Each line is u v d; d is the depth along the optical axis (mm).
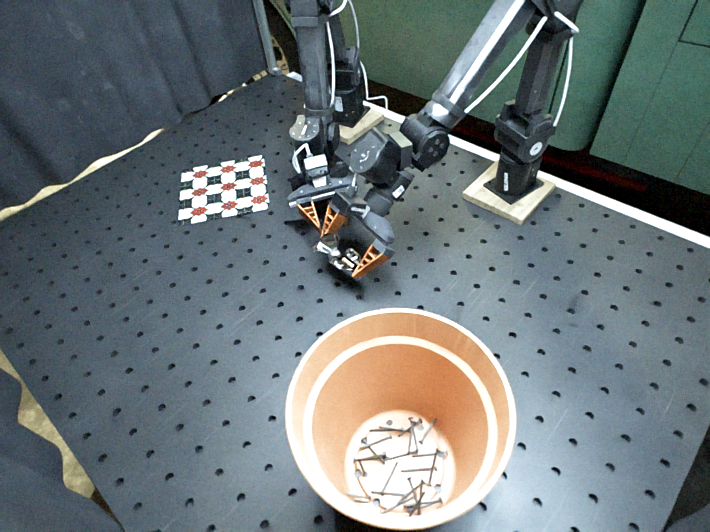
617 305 790
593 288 816
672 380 699
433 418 674
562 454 643
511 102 856
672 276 819
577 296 808
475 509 608
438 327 560
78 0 990
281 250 937
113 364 796
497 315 796
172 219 1024
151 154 1192
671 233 882
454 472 636
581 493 611
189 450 689
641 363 720
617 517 591
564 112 1564
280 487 645
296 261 914
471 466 554
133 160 1181
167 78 1207
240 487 650
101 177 1145
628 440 656
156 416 728
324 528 608
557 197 984
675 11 1203
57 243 1004
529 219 936
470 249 897
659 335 748
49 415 745
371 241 933
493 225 934
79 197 1100
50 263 966
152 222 1023
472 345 534
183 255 950
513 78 1610
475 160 1075
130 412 736
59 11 970
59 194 1114
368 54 1987
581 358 733
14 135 1030
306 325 815
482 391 539
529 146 843
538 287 827
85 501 609
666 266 834
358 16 1896
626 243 876
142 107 1203
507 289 830
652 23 1250
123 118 1165
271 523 617
